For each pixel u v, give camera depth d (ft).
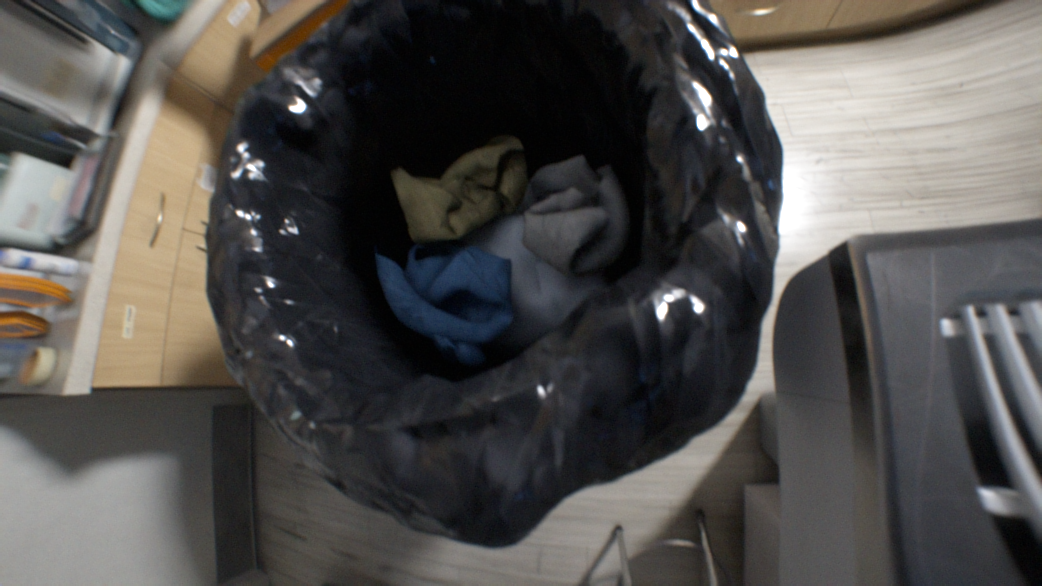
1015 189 2.605
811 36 3.404
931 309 0.559
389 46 1.231
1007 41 2.832
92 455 3.011
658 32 0.791
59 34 2.118
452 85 1.520
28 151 2.444
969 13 2.968
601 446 0.699
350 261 1.707
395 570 3.939
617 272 3.030
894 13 2.898
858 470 0.608
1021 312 0.522
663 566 3.091
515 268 1.865
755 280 0.658
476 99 1.649
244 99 1.091
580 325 0.744
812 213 3.215
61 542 2.798
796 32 3.386
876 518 0.538
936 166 2.837
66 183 2.272
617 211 1.638
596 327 0.707
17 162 2.096
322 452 0.823
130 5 2.290
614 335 0.692
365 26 1.165
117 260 2.164
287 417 0.916
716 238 0.688
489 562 3.618
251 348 1.052
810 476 0.833
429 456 0.733
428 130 1.764
